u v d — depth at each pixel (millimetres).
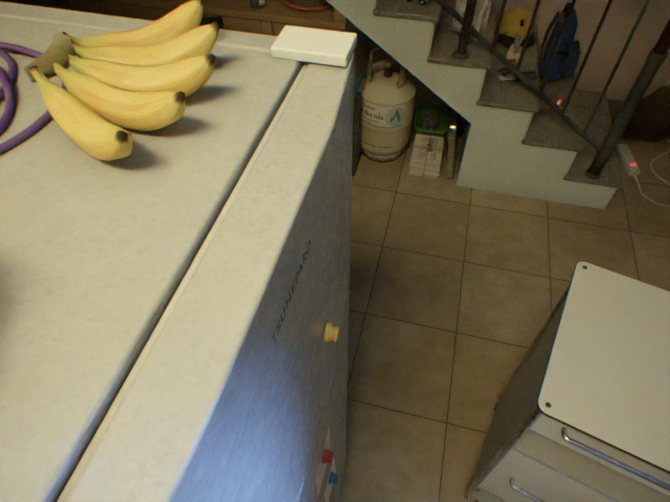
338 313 711
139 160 402
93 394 272
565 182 2455
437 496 1652
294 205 370
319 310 542
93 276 325
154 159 403
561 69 2560
